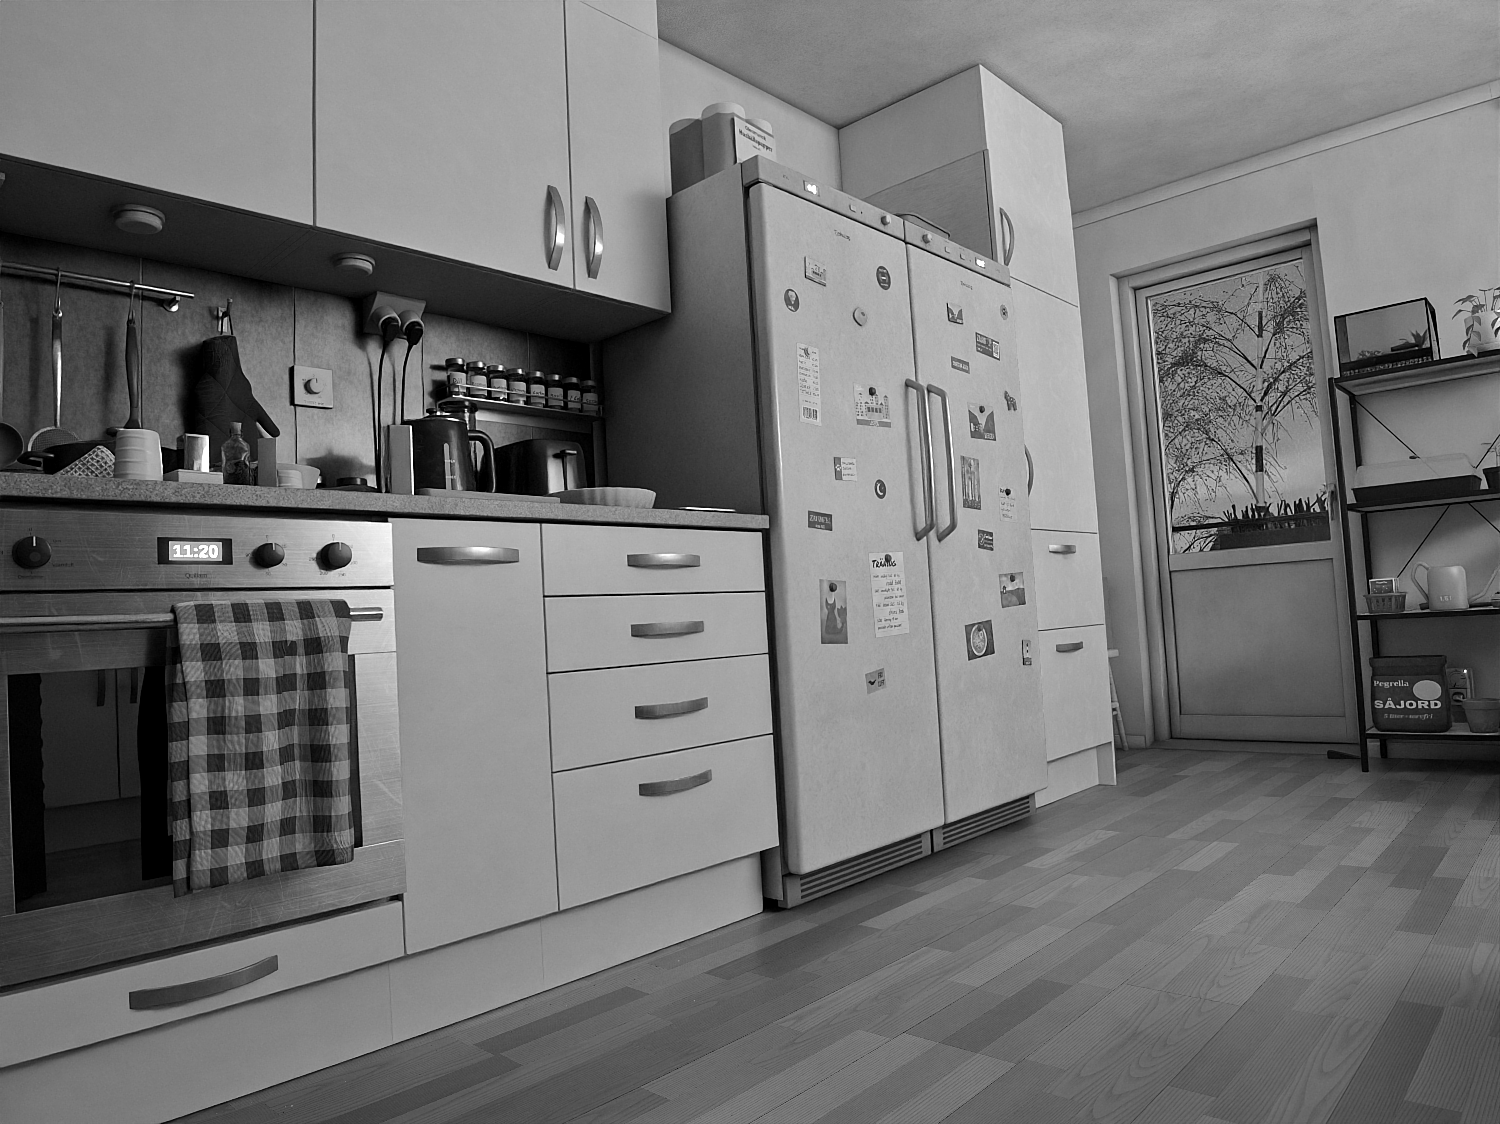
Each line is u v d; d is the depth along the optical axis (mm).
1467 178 3487
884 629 2471
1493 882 2049
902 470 2589
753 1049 1508
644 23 2469
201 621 1283
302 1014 1480
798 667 2222
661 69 2986
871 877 2481
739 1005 1689
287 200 1767
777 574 2229
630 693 1926
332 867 1453
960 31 3032
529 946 1783
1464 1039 1348
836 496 2374
